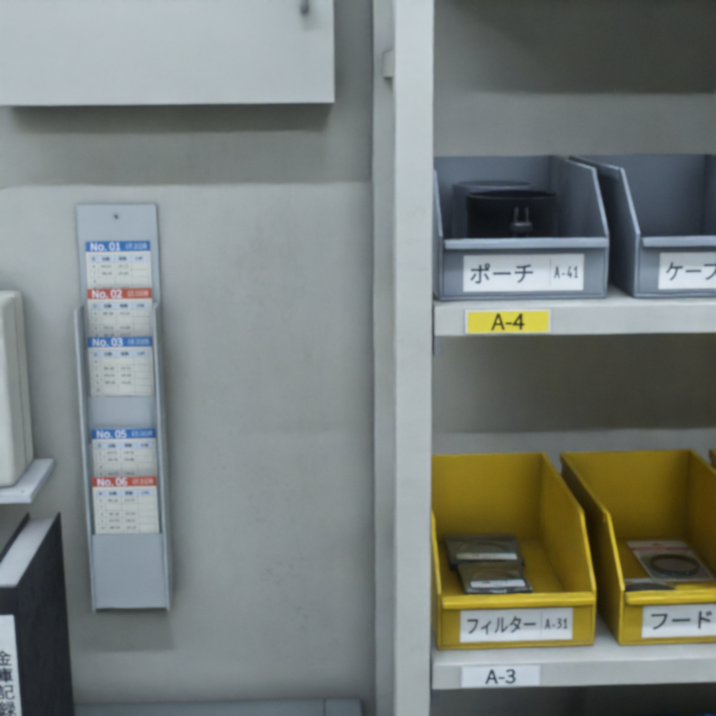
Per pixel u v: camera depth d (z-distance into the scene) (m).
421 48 1.122
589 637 1.296
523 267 1.202
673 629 1.296
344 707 1.728
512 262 1.200
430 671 1.283
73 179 1.579
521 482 1.566
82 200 1.586
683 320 1.190
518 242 1.182
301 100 1.464
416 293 1.173
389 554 1.671
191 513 1.688
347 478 1.686
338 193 1.597
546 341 1.653
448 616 1.283
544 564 1.506
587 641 1.297
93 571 1.642
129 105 1.561
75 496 1.676
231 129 1.573
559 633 1.292
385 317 1.596
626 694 1.777
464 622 1.284
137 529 1.632
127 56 1.444
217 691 1.750
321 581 1.719
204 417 1.658
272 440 1.669
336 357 1.646
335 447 1.675
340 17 1.547
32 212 1.587
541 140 1.592
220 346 1.637
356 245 1.613
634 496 1.576
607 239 1.199
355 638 1.740
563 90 1.578
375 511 1.658
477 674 1.264
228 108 1.567
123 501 1.622
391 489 1.650
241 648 1.737
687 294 1.215
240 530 1.697
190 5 1.434
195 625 1.726
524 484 1.567
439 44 1.559
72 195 1.584
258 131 1.575
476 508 1.571
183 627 1.726
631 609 1.288
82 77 1.448
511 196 1.301
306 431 1.668
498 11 1.553
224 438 1.666
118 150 1.573
